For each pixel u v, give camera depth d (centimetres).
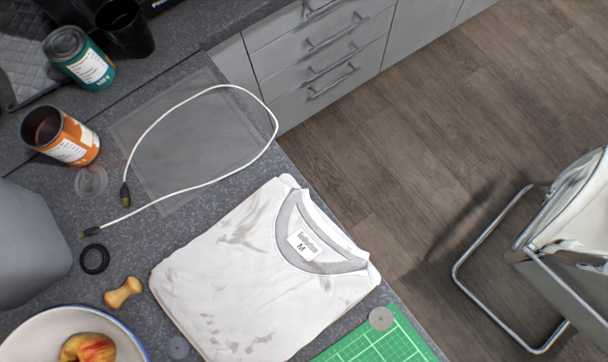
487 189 153.8
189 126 64.6
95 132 64.9
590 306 86.0
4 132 65.4
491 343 137.5
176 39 69.8
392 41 132.3
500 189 153.7
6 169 63.3
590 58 170.4
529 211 151.0
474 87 166.5
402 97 165.5
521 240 108.1
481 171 155.9
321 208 60.6
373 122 162.5
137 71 68.1
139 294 57.3
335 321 56.0
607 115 162.2
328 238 56.8
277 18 83.8
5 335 55.6
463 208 151.9
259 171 62.4
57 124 60.2
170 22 70.9
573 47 172.1
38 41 67.4
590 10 178.2
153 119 65.2
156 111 65.6
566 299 95.3
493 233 148.9
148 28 64.5
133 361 51.8
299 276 55.3
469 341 137.9
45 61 66.1
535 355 135.7
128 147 63.9
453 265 143.8
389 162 157.6
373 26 114.3
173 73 67.7
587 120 161.6
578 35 174.0
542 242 88.0
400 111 163.7
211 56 81.4
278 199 58.5
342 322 55.9
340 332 55.5
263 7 72.0
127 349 52.1
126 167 62.4
